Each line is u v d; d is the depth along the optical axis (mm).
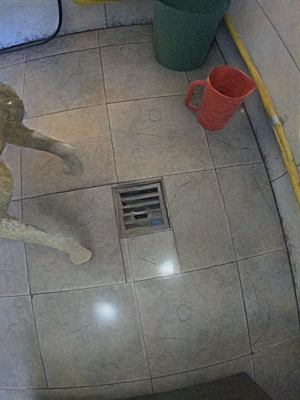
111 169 715
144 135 744
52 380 566
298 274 616
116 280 641
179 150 734
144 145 735
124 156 726
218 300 630
